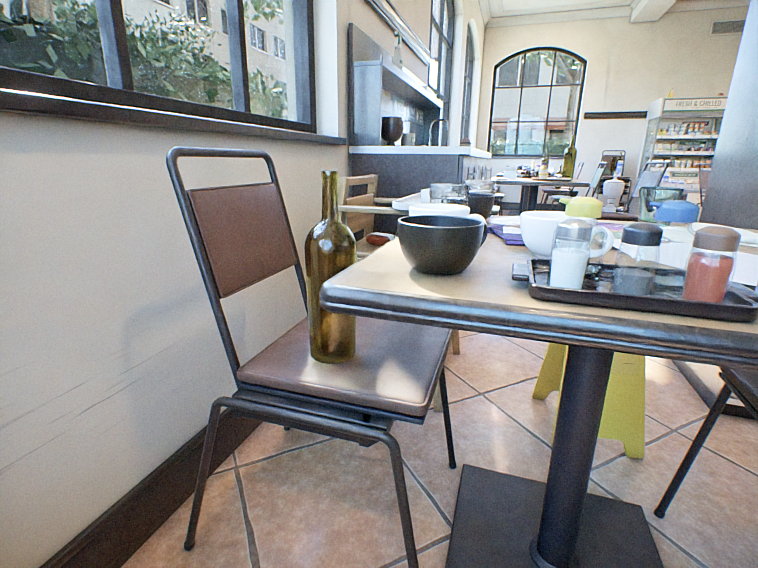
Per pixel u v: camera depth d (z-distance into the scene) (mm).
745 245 722
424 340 906
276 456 1206
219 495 1062
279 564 883
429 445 1259
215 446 1136
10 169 626
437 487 1098
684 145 6330
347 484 1104
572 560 851
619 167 6362
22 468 685
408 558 720
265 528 969
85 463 792
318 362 803
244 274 861
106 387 819
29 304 670
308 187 1540
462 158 1702
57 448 737
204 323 1072
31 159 652
